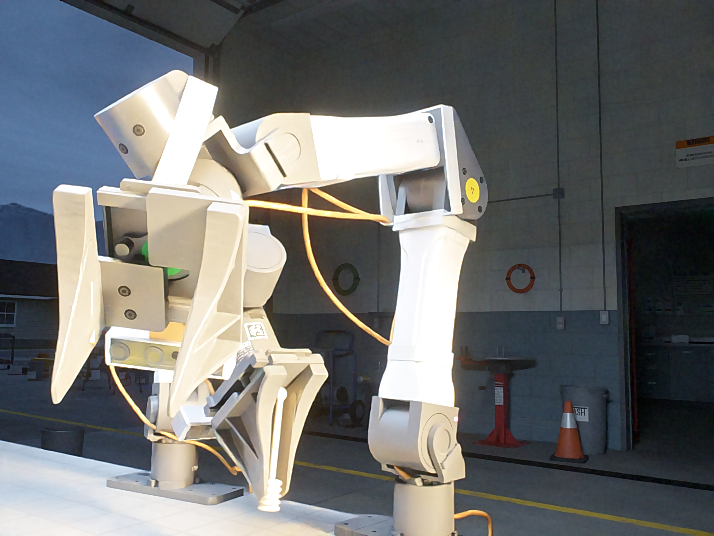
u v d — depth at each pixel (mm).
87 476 976
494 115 6663
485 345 6484
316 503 3709
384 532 685
